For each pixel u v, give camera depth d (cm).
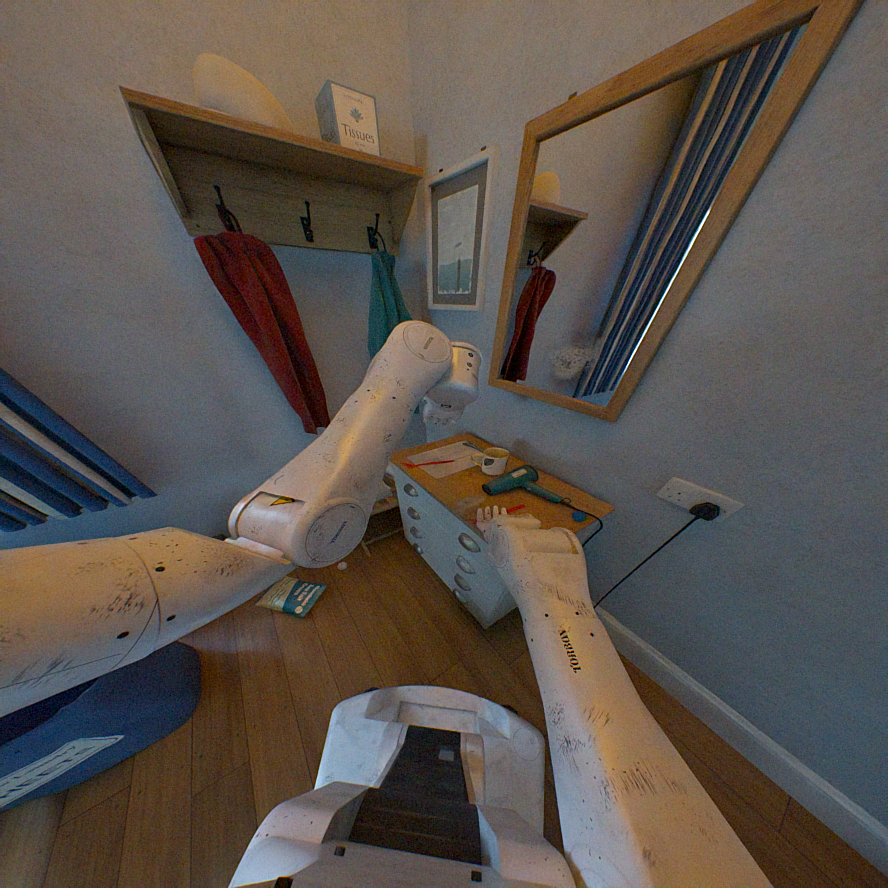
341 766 63.2
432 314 114.5
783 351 46.6
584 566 32.4
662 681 101.9
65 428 74.2
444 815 24.9
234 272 76.4
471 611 118.4
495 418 112.6
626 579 96.1
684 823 16.1
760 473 55.8
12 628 10.6
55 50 51.8
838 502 49.3
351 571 145.7
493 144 67.5
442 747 50.8
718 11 37.8
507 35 56.3
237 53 61.2
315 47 65.7
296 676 104.8
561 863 16.7
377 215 84.8
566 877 16.1
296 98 68.9
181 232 72.9
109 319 76.0
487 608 100.0
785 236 41.5
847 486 47.6
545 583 29.6
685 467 66.0
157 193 67.2
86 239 66.2
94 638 12.3
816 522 52.6
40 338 72.0
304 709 96.5
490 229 77.3
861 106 33.5
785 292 43.8
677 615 86.3
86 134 58.3
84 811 76.6
